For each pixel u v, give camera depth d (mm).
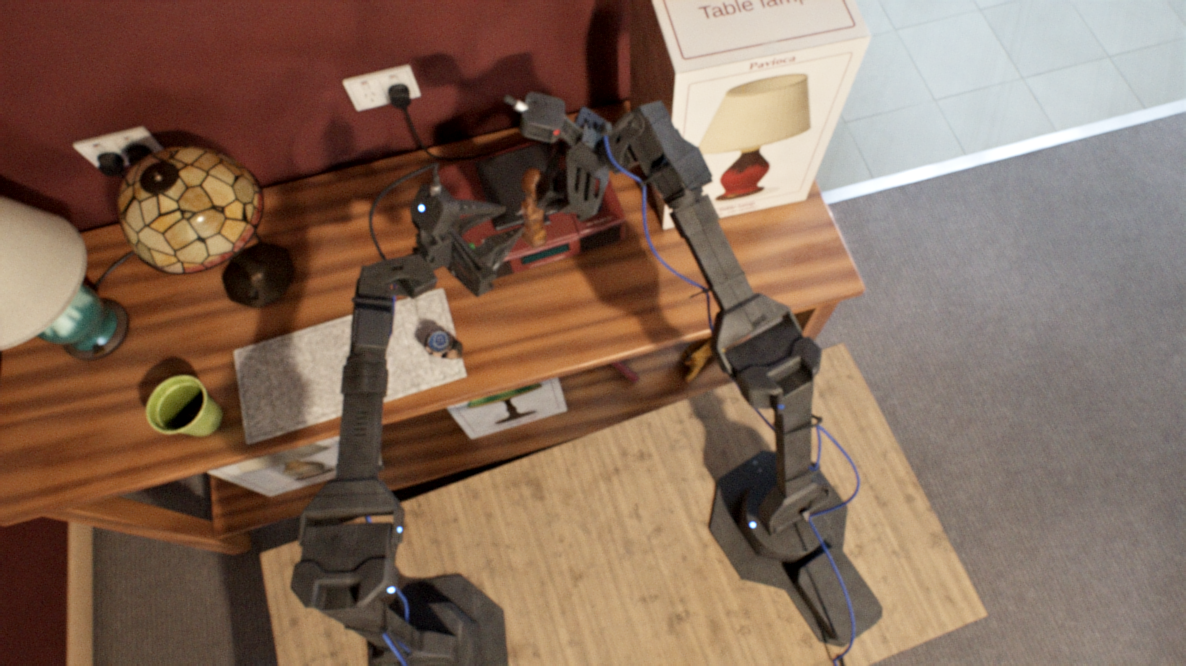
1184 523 1865
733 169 1237
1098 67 2425
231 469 1534
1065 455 1940
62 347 1315
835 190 2270
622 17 1313
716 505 1180
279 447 1235
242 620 1844
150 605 1865
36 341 1321
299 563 752
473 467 1798
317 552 761
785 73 1040
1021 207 2230
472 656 1055
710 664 1100
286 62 1205
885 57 2467
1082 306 2100
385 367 858
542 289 1330
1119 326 2074
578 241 1300
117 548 1922
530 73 1376
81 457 1236
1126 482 1908
